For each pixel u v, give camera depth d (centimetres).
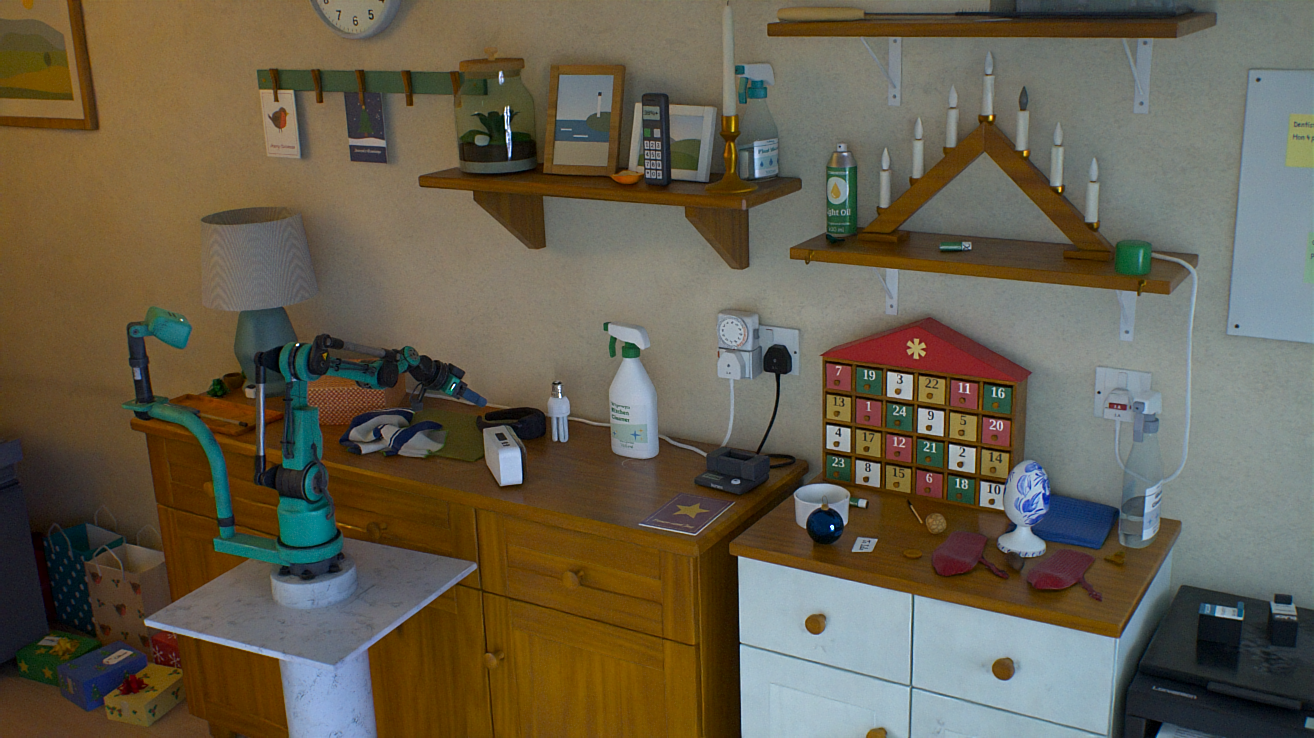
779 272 246.9
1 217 369.1
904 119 226.7
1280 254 200.3
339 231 302.6
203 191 322.8
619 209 261.6
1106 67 207.5
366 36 279.8
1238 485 213.7
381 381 240.8
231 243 284.7
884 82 226.8
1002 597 196.3
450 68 274.1
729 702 240.0
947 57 220.1
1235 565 217.3
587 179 245.5
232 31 303.7
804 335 247.6
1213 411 212.7
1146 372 215.9
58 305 365.8
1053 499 223.7
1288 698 183.3
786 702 221.8
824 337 245.6
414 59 278.3
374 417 269.7
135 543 376.3
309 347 222.9
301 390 226.8
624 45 251.3
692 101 247.0
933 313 233.2
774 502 245.7
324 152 298.6
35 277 368.0
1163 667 191.9
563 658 243.6
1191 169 204.9
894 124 227.9
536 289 277.5
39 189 356.7
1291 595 198.7
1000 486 224.0
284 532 227.0
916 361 226.0
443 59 274.4
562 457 257.6
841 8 200.6
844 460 238.3
